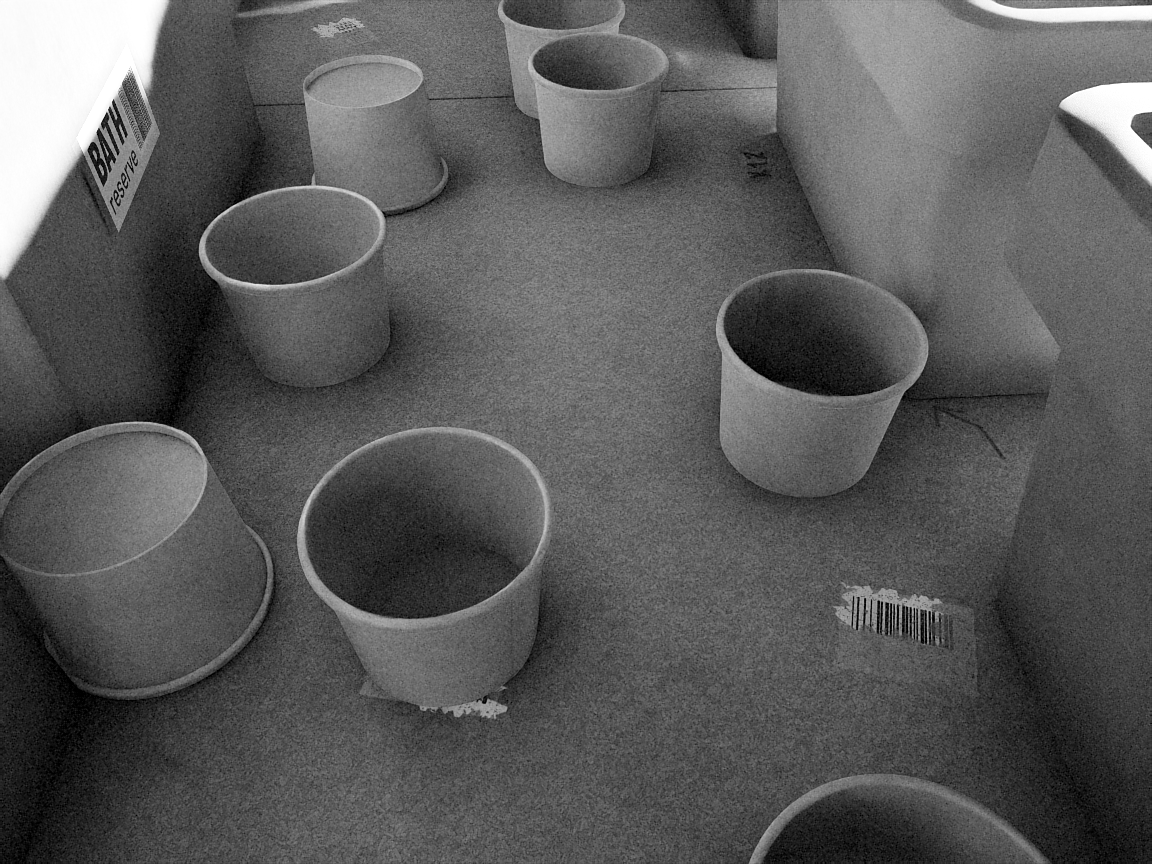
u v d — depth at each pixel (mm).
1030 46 322
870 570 426
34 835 342
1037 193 284
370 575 412
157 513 360
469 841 340
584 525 445
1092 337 258
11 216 347
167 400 489
